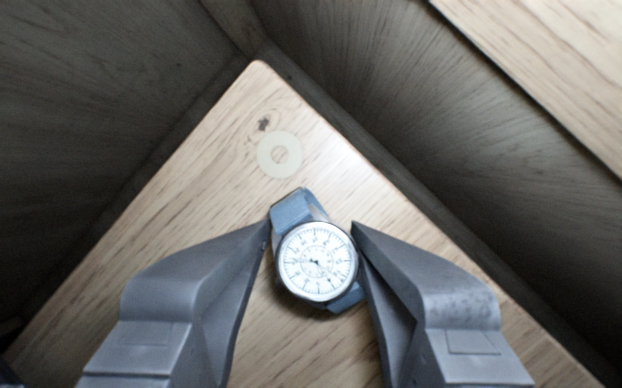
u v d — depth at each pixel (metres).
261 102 0.178
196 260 0.084
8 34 0.282
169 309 0.067
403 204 0.173
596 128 0.109
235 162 0.183
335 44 0.317
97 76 0.393
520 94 0.155
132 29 0.381
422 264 0.084
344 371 0.185
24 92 0.335
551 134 0.162
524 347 0.171
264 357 0.191
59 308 0.207
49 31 0.308
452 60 0.178
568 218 0.225
